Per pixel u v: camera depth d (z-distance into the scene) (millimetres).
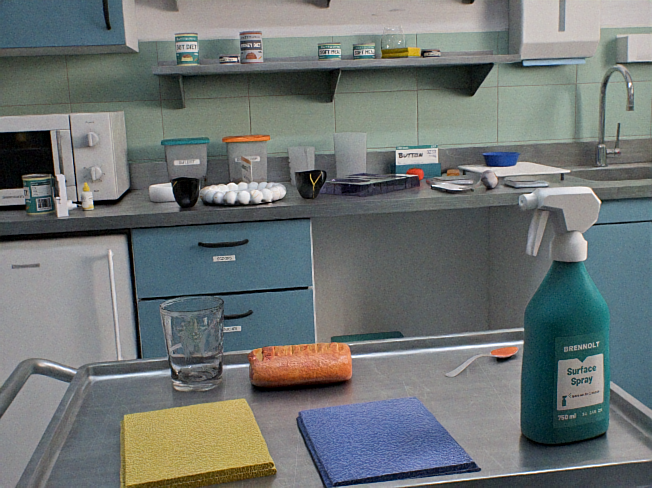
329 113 2684
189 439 838
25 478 752
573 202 790
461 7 2679
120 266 2086
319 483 760
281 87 2645
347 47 2650
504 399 948
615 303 2296
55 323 2090
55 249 2054
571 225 794
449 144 2764
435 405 938
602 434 843
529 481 728
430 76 2709
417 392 981
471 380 1014
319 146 2700
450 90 2728
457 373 1035
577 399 813
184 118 2619
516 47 2643
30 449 2146
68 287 2077
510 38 2692
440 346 1139
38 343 2094
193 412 910
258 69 2363
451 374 1034
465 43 2704
